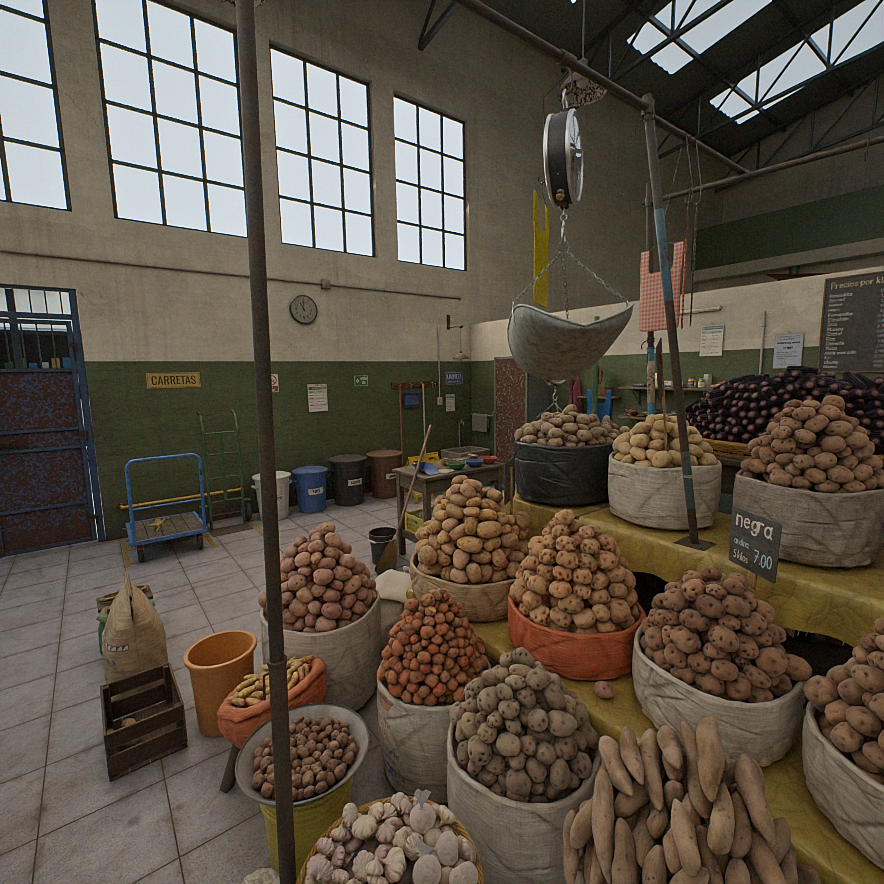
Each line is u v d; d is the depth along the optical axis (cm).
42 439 440.5
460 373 734.2
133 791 188.0
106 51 446.6
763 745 133.0
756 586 169.8
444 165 691.1
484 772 138.4
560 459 242.0
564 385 602.2
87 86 433.4
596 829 105.6
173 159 487.3
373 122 607.0
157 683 243.1
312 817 142.6
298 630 216.2
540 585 179.9
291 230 566.7
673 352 177.6
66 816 177.8
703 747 107.1
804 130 1059.9
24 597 356.7
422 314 681.2
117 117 456.3
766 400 229.7
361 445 641.3
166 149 482.8
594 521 225.1
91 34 431.6
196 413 501.7
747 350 431.9
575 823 111.3
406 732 174.3
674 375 179.6
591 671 171.8
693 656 142.0
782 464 173.5
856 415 201.5
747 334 430.7
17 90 412.6
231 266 521.6
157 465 496.6
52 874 157.1
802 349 397.9
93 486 465.3
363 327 626.2
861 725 111.0
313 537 232.6
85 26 428.6
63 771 198.1
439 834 113.2
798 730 150.5
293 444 583.6
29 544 442.0
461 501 228.4
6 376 421.3
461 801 140.3
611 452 252.1
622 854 100.3
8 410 424.3
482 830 135.2
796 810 123.4
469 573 213.2
